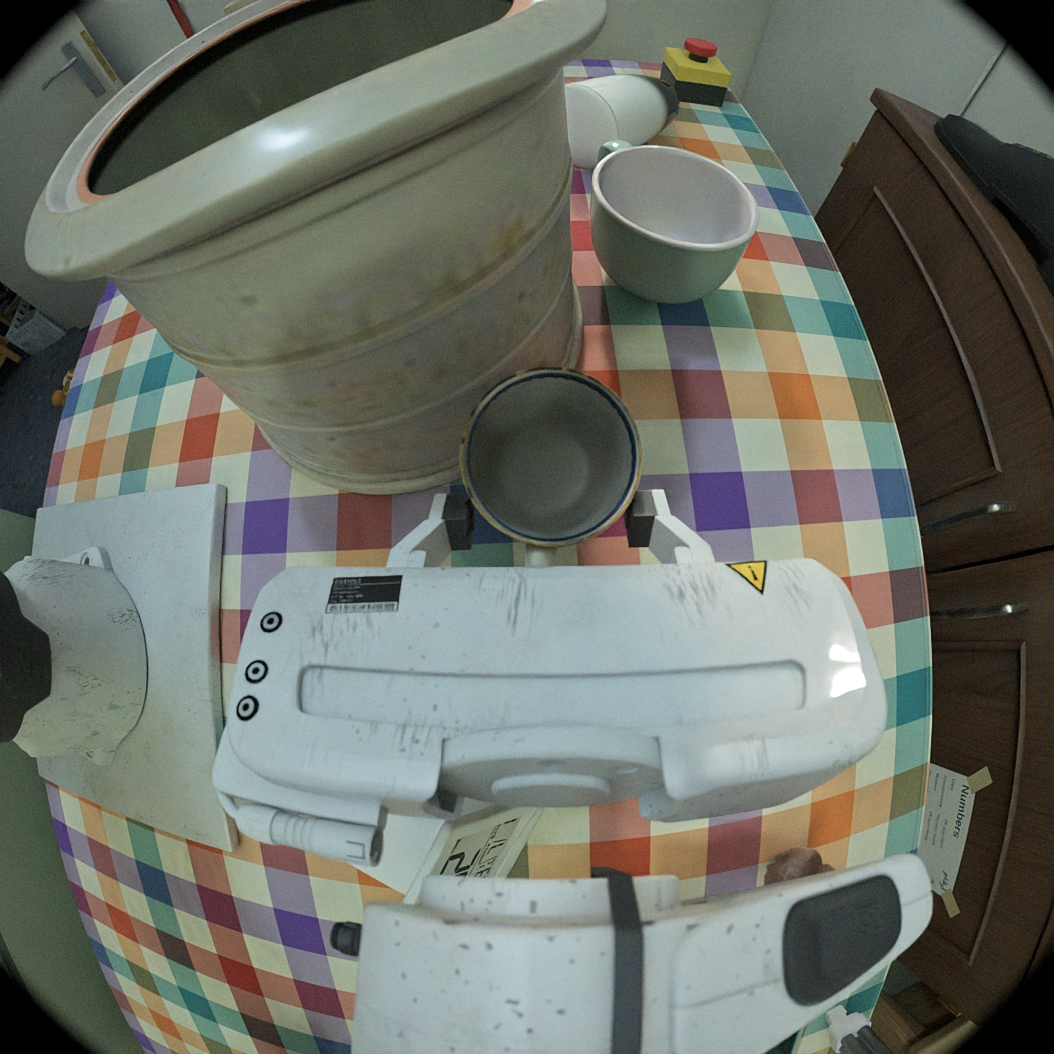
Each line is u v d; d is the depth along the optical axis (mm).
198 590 279
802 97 656
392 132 78
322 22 147
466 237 140
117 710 240
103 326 363
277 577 145
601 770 98
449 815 117
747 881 234
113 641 244
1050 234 163
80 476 322
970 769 264
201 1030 197
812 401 303
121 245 74
